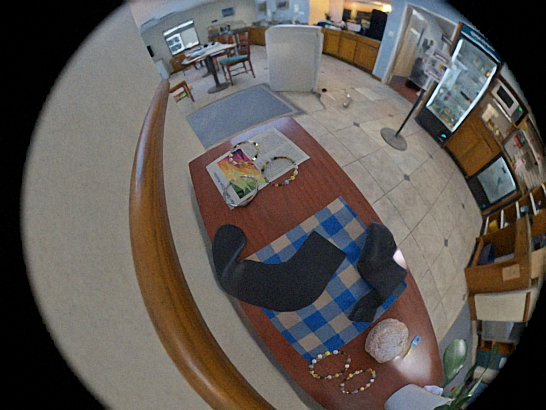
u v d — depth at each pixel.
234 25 2.662
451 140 1.129
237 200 0.256
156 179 0.154
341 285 0.203
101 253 0.053
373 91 1.772
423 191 1.112
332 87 1.739
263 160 0.283
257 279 0.208
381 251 0.206
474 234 0.899
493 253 0.537
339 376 0.145
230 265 0.187
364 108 1.540
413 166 1.213
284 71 1.362
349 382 0.136
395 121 1.474
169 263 0.117
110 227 0.072
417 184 1.139
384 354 0.132
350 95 1.555
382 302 0.170
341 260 0.214
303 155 0.284
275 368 0.181
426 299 0.781
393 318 0.175
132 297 0.066
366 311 0.180
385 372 0.133
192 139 0.555
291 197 0.255
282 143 0.297
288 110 1.500
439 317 0.686
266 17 2.384
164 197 0.179
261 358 0.176
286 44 0.994
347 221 0.236
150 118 0.180
